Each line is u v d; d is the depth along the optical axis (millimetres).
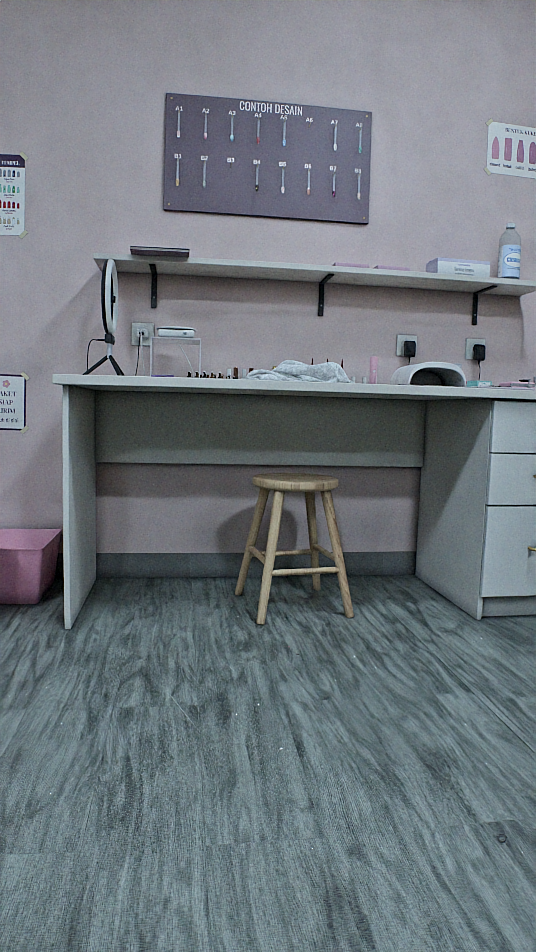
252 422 2302
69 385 1714
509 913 765
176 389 1916
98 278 2211
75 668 1504
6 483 2241
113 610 1952
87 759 1109
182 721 1264
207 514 2355
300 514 2405
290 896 795
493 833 926
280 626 1852
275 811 978
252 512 2378
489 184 2373
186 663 1560
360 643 1728
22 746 1141
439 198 2351
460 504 2077
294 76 2230
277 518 1897
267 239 2279
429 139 2322
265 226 2273
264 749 1165
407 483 2452
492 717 1304
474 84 2324
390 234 2340
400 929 741
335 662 1591
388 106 2288
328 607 2045
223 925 743
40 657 1562
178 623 1853
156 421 2253
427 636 1792
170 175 2195
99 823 932
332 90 2254
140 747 1158
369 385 1775
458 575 2081
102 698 1352
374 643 1730
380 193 2318
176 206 2209
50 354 2216
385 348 2383
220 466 2343
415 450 2400
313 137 2249
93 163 2167
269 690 1420
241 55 2196
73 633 1739
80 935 717
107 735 1196
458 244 2380
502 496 1892
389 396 2050
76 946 701
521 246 2417
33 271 2178
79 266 2198
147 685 1426
